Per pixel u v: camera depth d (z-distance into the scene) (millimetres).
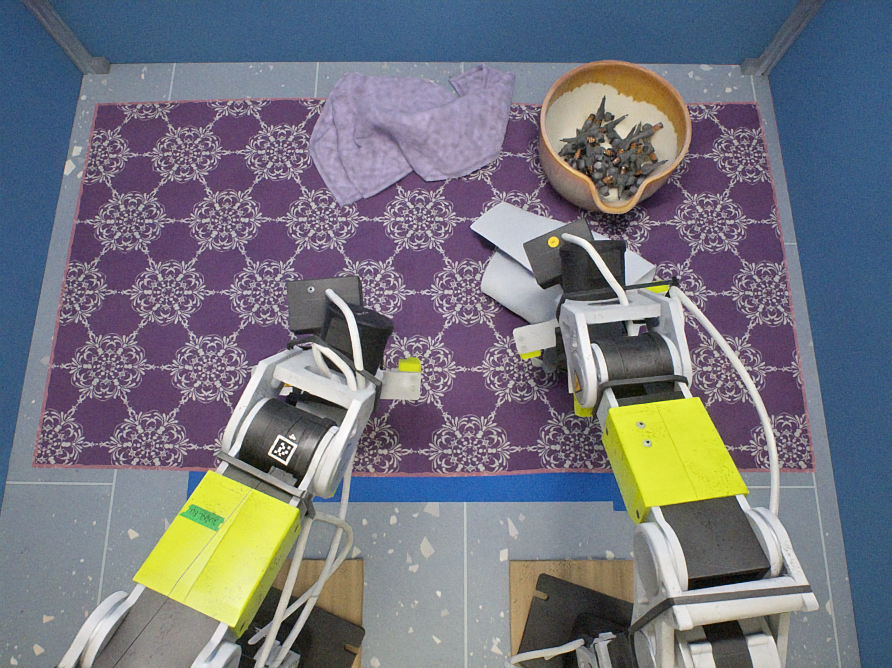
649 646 362
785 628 343
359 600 675
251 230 802
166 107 853
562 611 663
